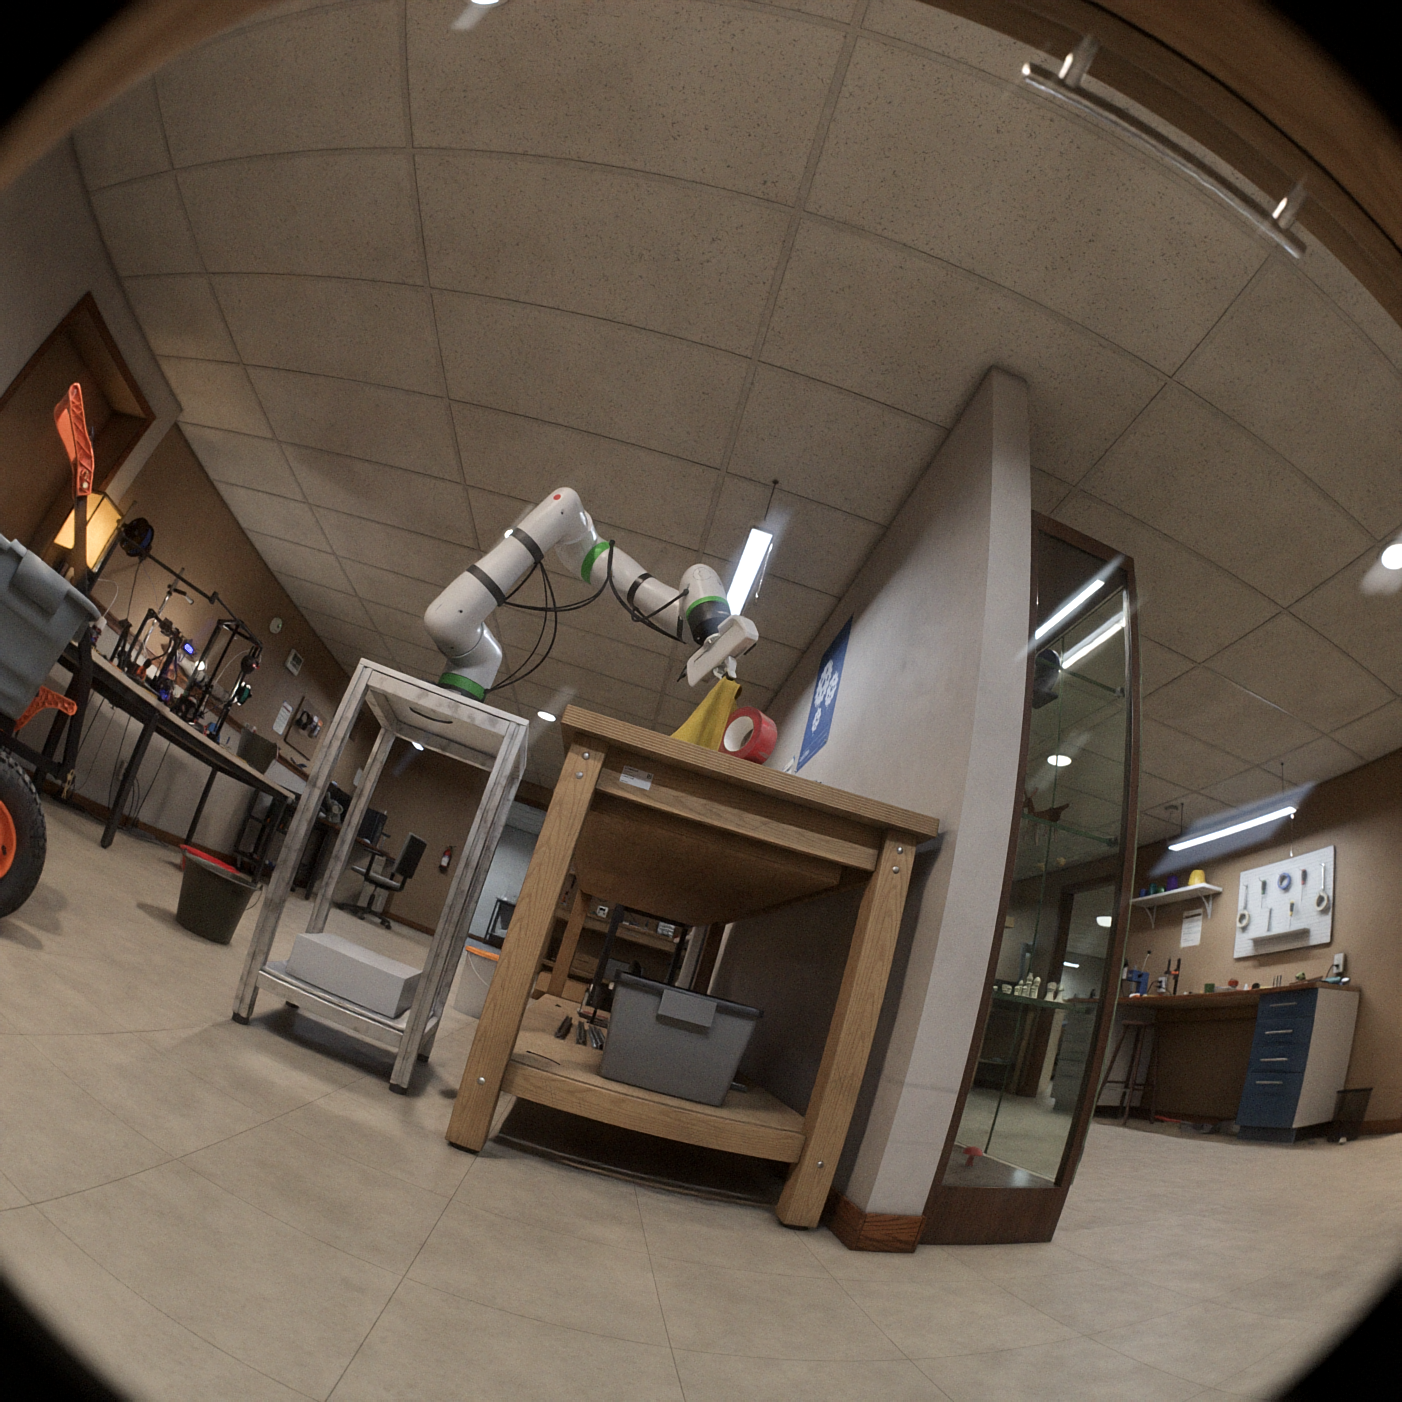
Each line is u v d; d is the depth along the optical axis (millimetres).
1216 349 1441
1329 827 3091
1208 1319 488
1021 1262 926
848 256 1671
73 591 890
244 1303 326
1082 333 1618
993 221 1412
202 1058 876
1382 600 1865
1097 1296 704
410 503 3496
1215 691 2922
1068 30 180
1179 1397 286
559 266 1933
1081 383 1782
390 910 8045
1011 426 1757
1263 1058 2502
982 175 1296
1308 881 3128
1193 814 4290
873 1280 833
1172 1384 328
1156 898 4503
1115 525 2261
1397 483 1398
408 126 1443
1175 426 1759
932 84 1100
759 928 2766
